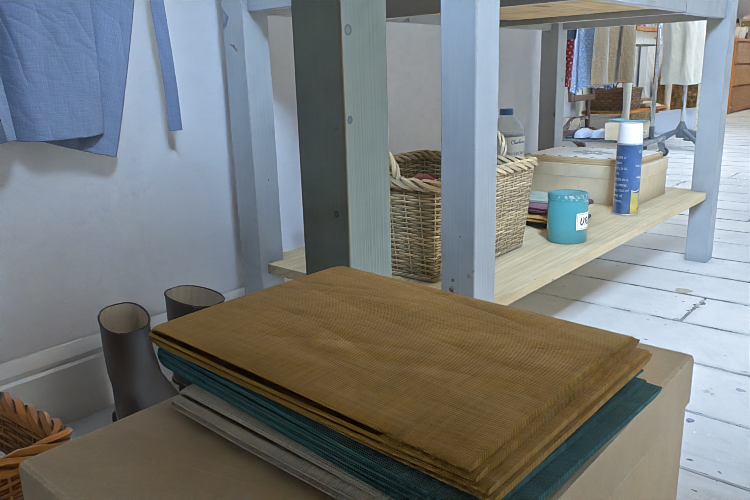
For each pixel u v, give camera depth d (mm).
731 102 7152
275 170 1259
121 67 1053
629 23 1906
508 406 277
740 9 7984
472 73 880
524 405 278
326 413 285
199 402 378
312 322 376
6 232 1012
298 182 1448
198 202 1263
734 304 1561
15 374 1038
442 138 933
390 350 335
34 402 1064
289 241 1453
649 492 398
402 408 278
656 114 5346
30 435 658
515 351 330
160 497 296
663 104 6340
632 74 4136
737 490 883
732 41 1759
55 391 1088
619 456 339
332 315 386
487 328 361
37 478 314
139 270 1190
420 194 1080
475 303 402
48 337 1084
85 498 296
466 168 918
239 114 1213
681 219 2424
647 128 4026
